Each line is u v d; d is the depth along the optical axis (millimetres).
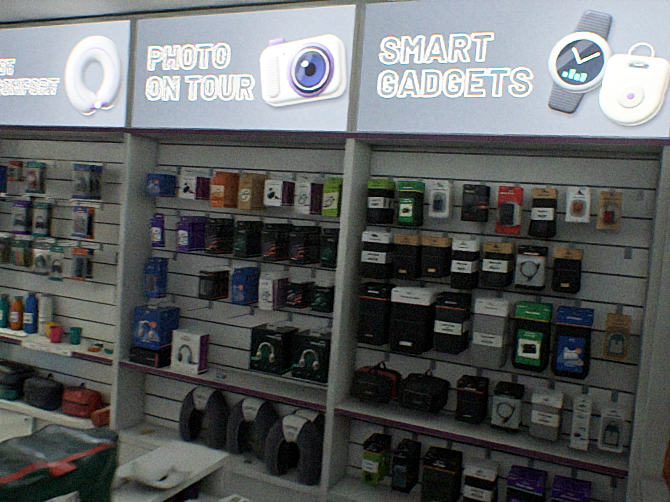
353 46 2694
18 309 3785
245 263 3210
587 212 2378
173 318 3277
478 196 2543
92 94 3316
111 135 3426
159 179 3167
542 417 2451
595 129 2319
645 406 2271
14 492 1247
